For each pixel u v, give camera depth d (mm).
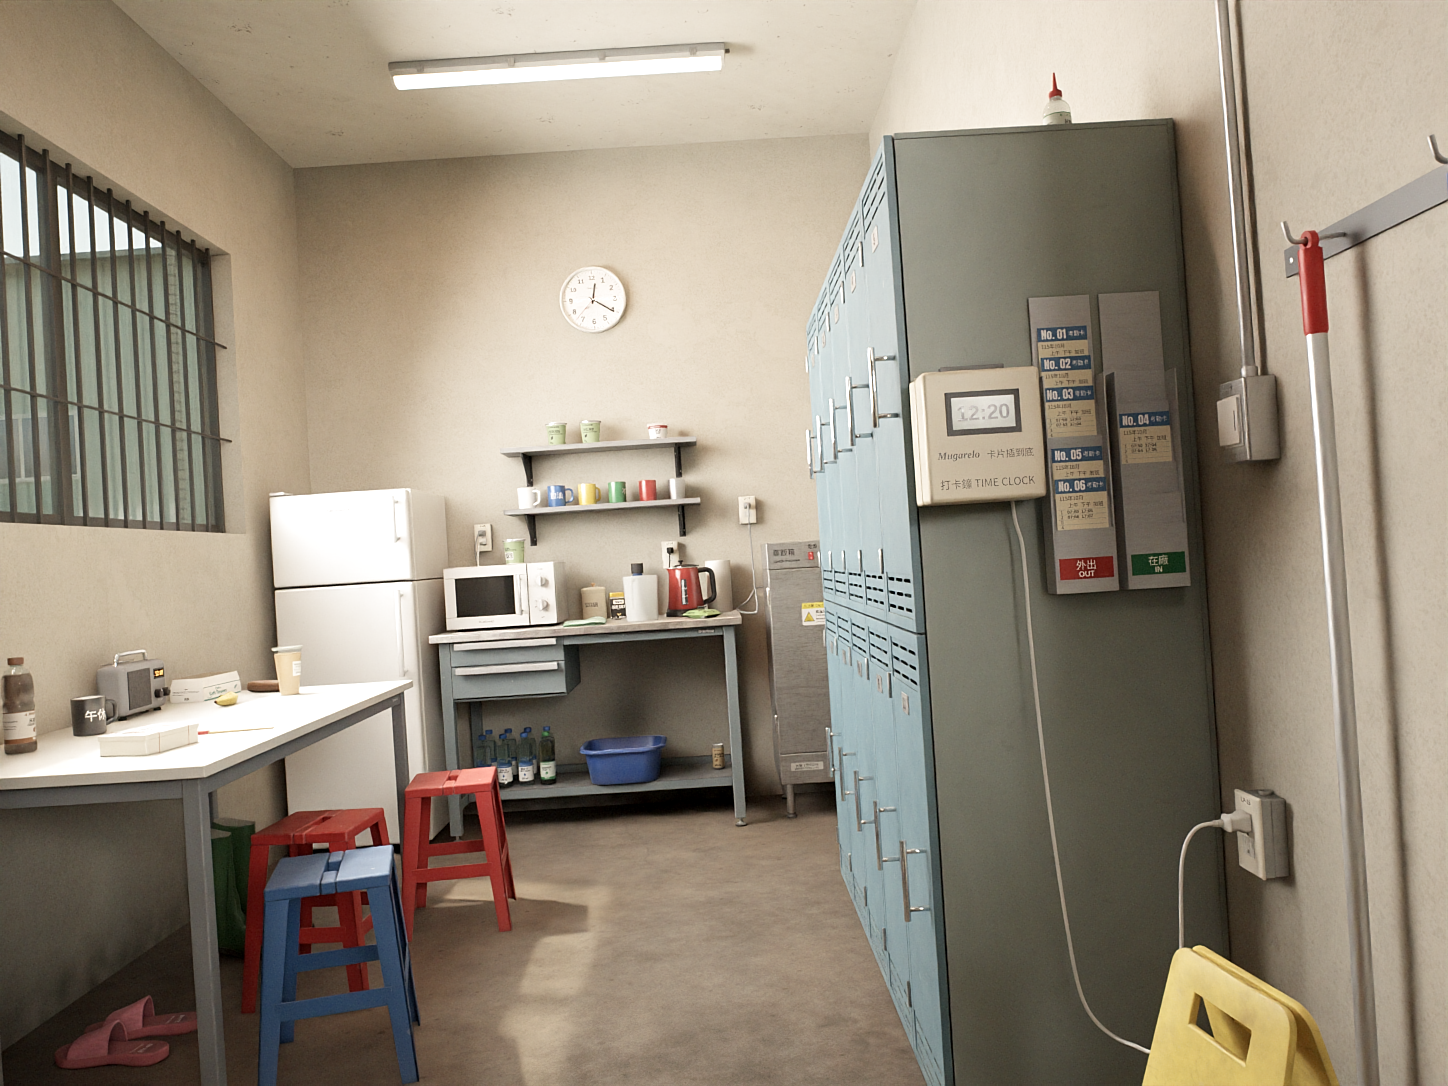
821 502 3171
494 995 2720
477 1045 2436
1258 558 1618
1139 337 1788
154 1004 2787
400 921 2566
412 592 4178
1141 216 1795
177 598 3540
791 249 4832
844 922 3096
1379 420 1303
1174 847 1783
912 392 1757
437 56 3863
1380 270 1282
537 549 4806
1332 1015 1486
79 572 2996
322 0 3433
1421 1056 1292
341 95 4123
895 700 2046
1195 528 1790
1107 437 1740
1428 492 1221
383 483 4804
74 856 2885
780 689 4302
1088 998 1779
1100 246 1794
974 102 3042
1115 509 1774
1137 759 1784
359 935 2707
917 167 1793
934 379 1679
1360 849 1323
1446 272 1167
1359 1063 1330
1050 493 1738
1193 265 1769
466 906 3463
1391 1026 1350
